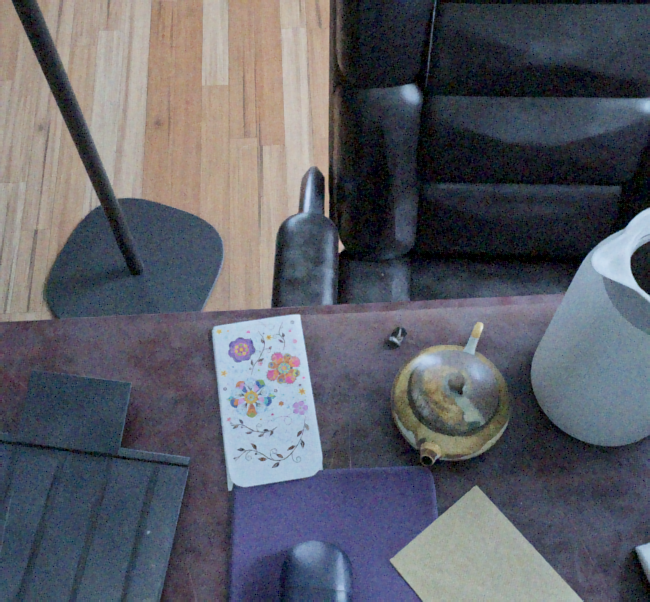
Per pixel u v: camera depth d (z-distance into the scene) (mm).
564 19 961
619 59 983
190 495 799
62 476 791
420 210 1157
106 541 763
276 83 2017
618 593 755
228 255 1800
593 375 708
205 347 869
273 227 1832
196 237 1810
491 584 756
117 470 792
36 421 805
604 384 706
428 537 775
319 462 808
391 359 861
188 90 2010
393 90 1032
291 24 2103
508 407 788
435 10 967
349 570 737
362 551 771
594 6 955
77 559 756
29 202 1868
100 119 1973
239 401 836
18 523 771
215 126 1960
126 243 1660
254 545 774
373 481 800
